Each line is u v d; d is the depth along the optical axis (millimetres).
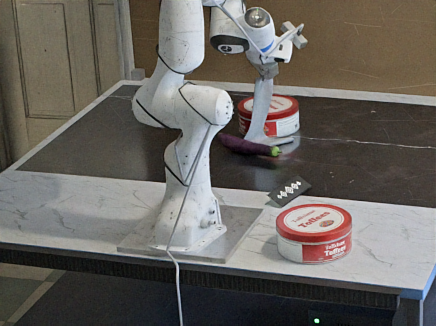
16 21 5177
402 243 3078
